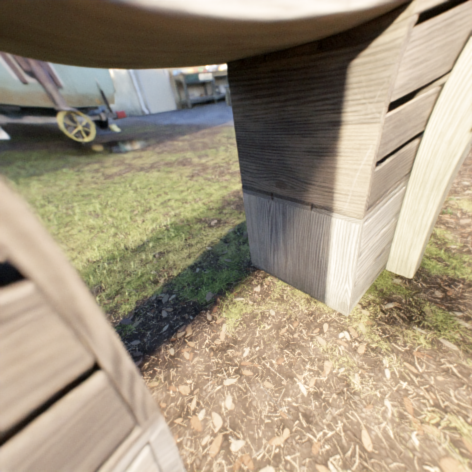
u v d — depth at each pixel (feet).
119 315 3.053
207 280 3.389
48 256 0.562
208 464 1.839
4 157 11.306
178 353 2.525
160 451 1.057
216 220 4.813
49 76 10.951
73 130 11.530
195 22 0.660
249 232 3.228
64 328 0.634
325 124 1.892
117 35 0.780
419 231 2.712
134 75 24.186
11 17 0.790
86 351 0.693
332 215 2.204
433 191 2.472
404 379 2.138
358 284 2.569
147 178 7.674
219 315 2.859
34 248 0.543
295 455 1.818
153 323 2.883
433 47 1.760
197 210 5.353
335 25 1.275
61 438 0.741
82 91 12.427
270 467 1.790
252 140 2.472
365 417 1.950
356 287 2.549
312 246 2.544
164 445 1.063
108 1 0.527
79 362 0.690
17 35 1.030
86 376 0.827
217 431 1.960
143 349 2.616
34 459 0.718
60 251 0.574
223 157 8.863
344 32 1.601
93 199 6.574
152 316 2.973
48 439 0.719
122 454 0.915
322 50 1.709
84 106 12.585
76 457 0.795
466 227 3.772
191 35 0.815
